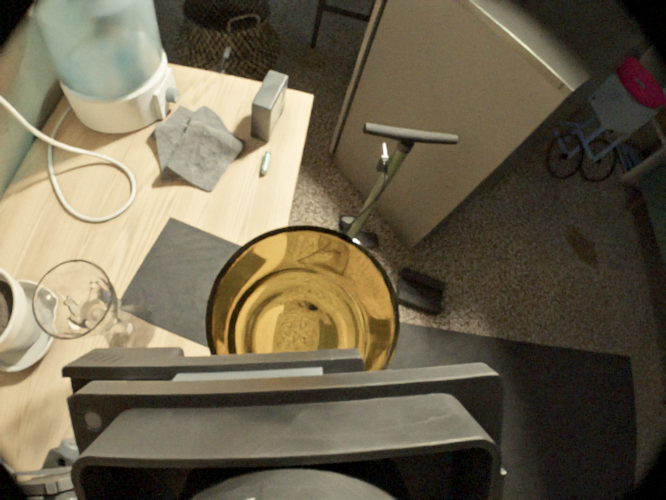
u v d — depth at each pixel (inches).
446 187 45.01
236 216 20.24
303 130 23.88
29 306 14.09
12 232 17.00
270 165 22.16
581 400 54.28
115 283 17.30
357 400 3.00
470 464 2.75
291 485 2.11
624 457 51.56
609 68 36.17
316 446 2.36
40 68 18.26
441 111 39.15
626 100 55.75
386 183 40.81
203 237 19.27
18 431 13.52
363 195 61.28
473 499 2.66
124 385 3.03
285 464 2.26
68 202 18.38
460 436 2.38
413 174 48.56
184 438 2.45
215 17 64.47
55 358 15.25
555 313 60.31
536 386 53.63
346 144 57.08
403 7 35.05
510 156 38.30
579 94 35.28
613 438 52.63
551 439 50.51
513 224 66.41
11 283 12.78
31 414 14.00
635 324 63.78
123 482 2.78
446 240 61.39
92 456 2.17
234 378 3.43
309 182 60.17
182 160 19.75
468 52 32.52
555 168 76.44
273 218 20.70
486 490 2.45
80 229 17.96
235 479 2.23
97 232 18.11
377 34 39.85
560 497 46.96
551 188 73.29
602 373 57.27
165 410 2.87
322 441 2.42
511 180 71.24
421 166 46.51
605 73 38.07
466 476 2.82
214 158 20.78
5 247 16.60
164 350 4.00
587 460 50.18
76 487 2.18
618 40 36.17
